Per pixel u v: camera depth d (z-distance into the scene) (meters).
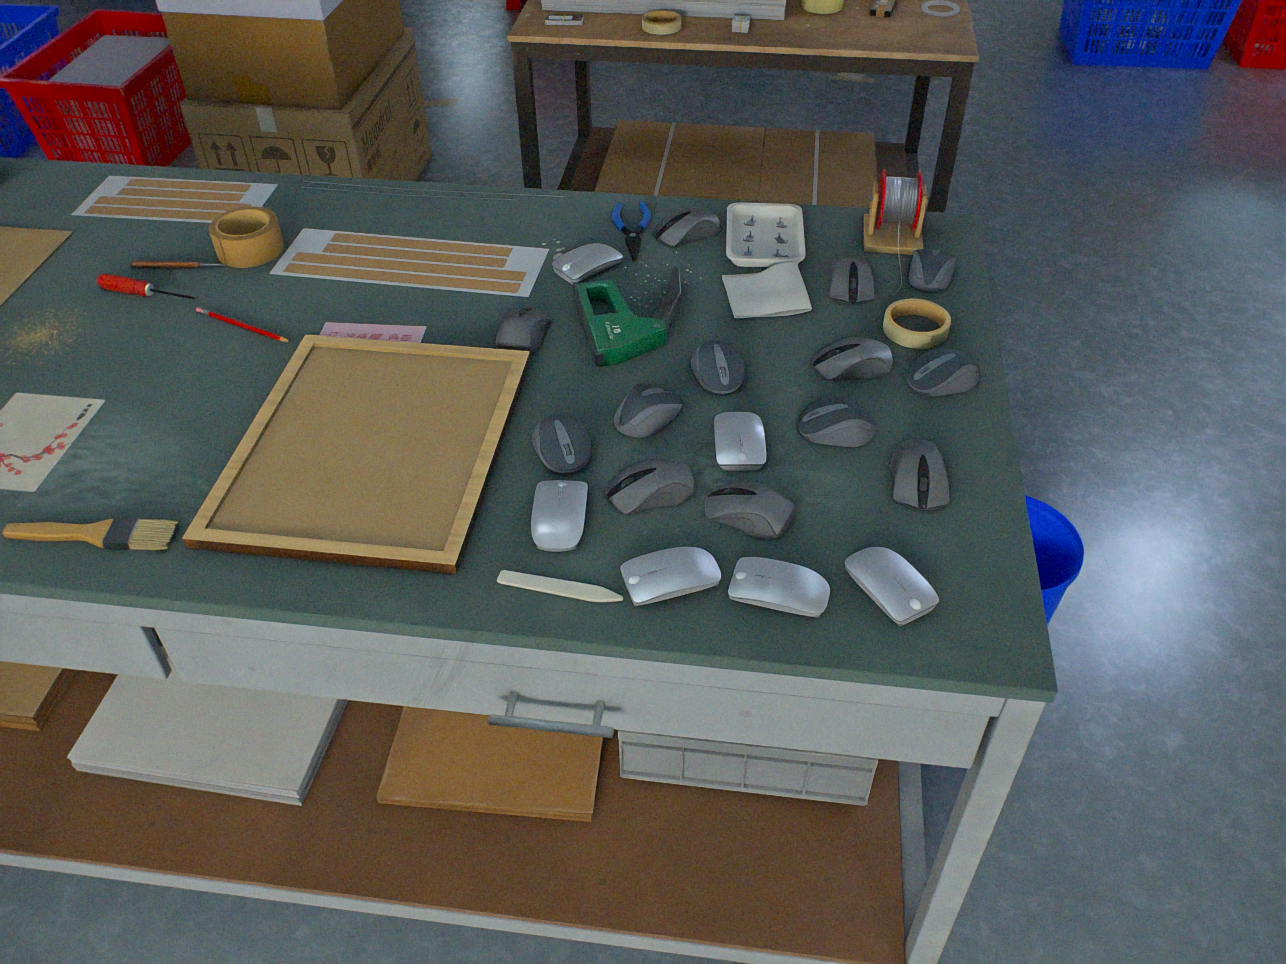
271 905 1.835
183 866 1.706
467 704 1.274
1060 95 4.085
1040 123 3.918
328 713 1.857
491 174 3.683
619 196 1.835
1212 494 2.528
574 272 1.635
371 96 3.188
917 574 1.187
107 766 1.807
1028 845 1.900
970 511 1.285
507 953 1.772
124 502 1.310
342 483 1.308
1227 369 2.868
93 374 1.494
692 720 1.235
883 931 1.620
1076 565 2.009
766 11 2.648
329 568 1.229
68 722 1.903
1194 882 1.848
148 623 1.243
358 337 1.549
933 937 1.502
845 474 1.333
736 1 2.643
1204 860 1.876
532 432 1.396
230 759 1.793
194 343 1.543
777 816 1.758
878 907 1.647
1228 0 4.139
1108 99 4.056
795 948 1.603
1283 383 2.823
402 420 1.392
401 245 1.726
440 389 1.437
